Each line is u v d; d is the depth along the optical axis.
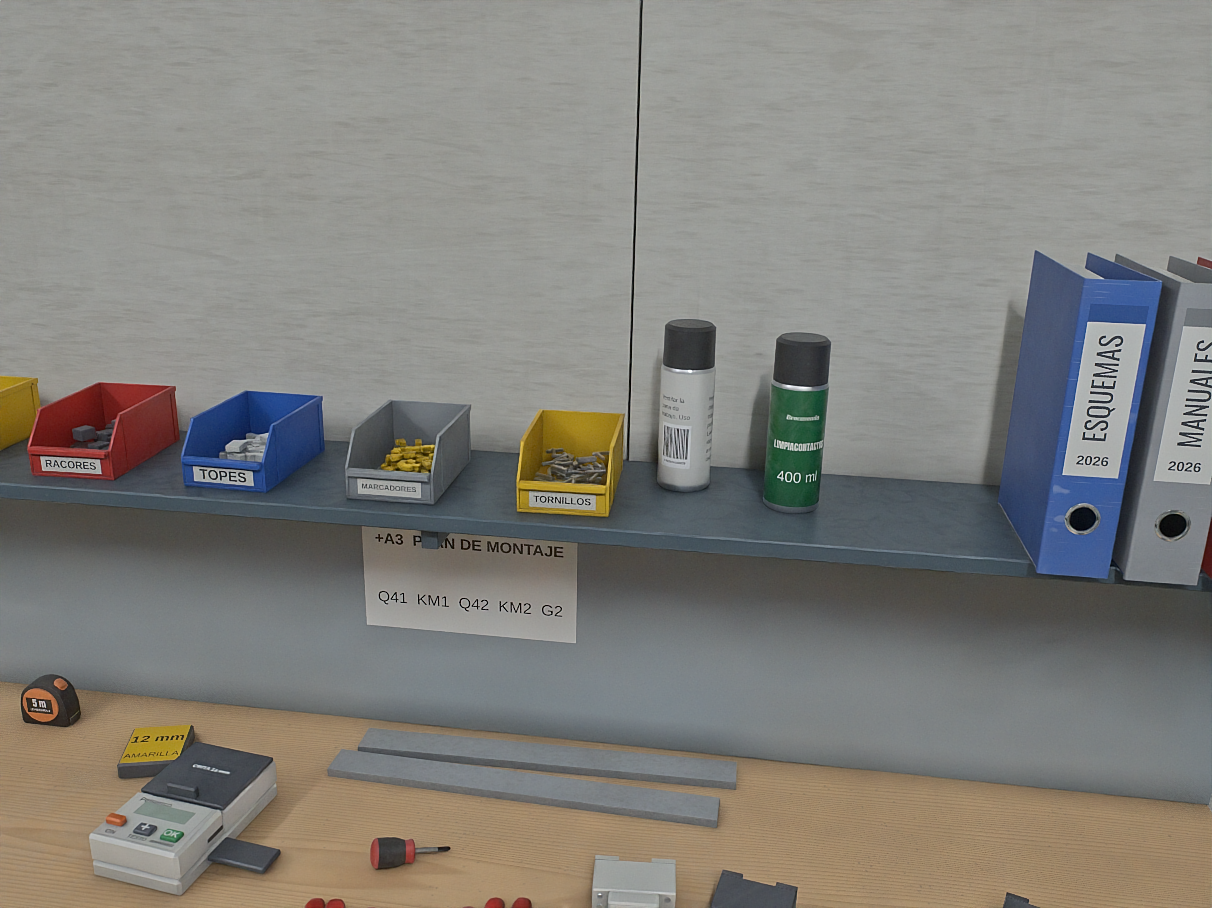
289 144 1.360
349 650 1.542
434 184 1.349
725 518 1.221
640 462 1.402
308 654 1.554
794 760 1.492
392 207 1.366
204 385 1.481
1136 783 1.428
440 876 1.262
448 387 1.430
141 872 1.228
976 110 1.232
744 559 1.410
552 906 1.219
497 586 1.475
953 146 1.248
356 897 1.226
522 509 1.225
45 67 1.375
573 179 1.322
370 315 1.415
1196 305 0.996
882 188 1.273
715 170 1.295
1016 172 1.247
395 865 1.265
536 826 1.352
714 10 1.240
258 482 1.264
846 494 1.304
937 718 1.441
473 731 1.550
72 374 1.505
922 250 1.289
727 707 1.482
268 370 1.460
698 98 1.272
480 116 1.315
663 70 1.268
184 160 1.386
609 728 1.519
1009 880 1.276
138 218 1.420
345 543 1.489
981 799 1.424
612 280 1.354
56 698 1.521
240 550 1.517
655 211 1.320
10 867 1.261
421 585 1.492
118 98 1.374
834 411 1.365
